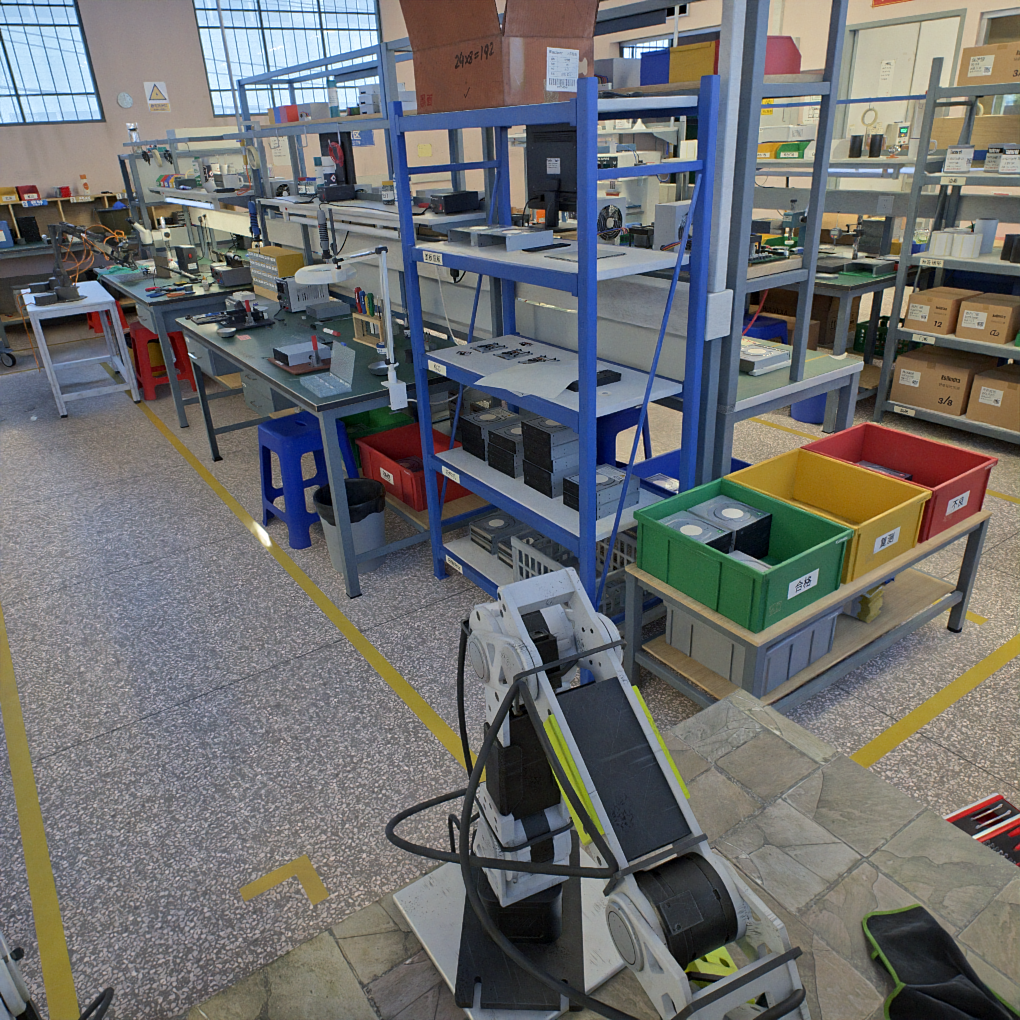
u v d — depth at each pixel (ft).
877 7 20.493
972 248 11.896
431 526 9.415
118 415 16.242
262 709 7.611
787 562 5.861
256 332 11.430
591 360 6.112
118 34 23.582
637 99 5.701
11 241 22.227
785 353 8.235
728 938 1.608
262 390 14.448
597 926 2.744
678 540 6.382
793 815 3.178
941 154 12.776
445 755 6.926
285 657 8.357
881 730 6.930
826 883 2.890
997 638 8.029
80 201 23.539
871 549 6.598
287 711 7.566
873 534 6.529
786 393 7.692
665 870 1.653
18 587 9.996
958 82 11.355
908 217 12.259
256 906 5.653
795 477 7.942
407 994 2.597
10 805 6.649
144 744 7.248
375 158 29.246
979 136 12.670
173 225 24.228
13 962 1.325
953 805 6.149
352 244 12.129
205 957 5.317
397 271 12.088
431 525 9.407
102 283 18.707
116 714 7.653
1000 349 11.702
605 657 1.905
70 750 7.225
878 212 13.951
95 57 23.454
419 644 8.447
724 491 7.265
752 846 3.053
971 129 12.277
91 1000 5.085
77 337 23.262
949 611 8.495
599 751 1.760
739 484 7.170
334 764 6.895
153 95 24.604
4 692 8.049
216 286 15.293
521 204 33.446
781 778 3.358
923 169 11.915
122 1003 5.058
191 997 5.071
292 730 7.319
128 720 7.564
